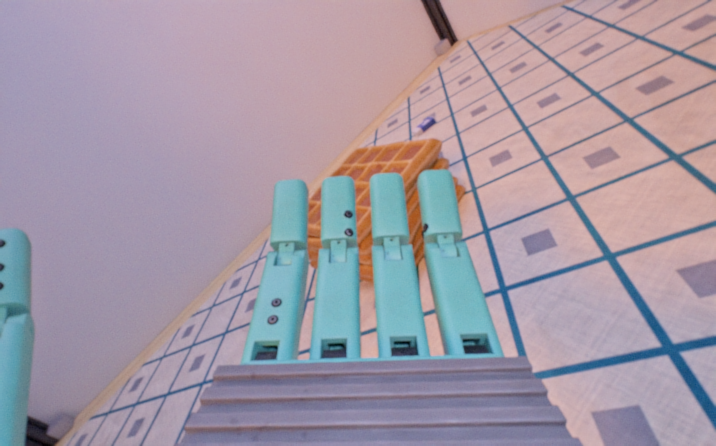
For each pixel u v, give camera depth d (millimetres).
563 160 396
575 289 285
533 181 401
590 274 286
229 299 654
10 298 101
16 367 89
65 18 587
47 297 637
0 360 88
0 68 559
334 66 827
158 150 683
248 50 731
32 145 593
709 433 188
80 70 607
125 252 684
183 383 540
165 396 544
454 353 100
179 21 665
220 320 615
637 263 271
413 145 435
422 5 916
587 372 240
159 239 709
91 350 684
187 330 667
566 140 417
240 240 788
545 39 642
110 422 589
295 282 123
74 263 648
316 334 107
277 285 122
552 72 545
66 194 626
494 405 71
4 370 87
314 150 838
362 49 855
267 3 734
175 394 531
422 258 419
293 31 769
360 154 528
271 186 802
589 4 637
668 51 421
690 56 394
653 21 483
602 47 512
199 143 716
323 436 68
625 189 323
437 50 949
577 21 617
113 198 660
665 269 256
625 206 311
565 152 403
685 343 220
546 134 447
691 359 213
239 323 568
